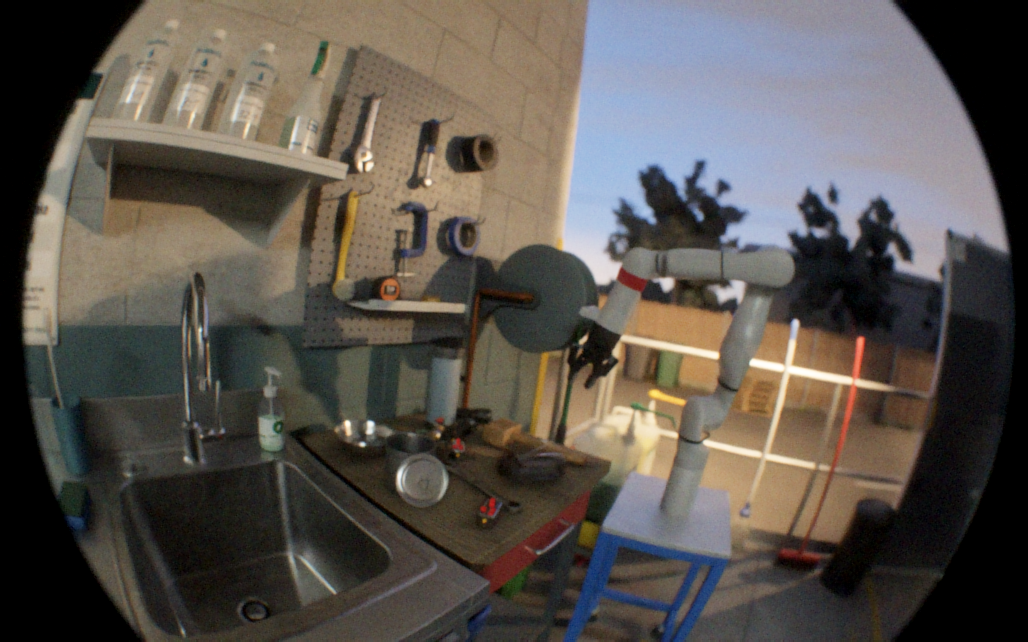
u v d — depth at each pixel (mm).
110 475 345
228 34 471
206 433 543
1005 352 706
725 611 1231
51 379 288
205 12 396
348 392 944
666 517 914
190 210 544
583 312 924
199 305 402
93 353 390
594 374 981
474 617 977
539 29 1304
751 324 802
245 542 565
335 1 643
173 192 501
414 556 475
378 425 908
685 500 915
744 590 1360
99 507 262
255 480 601
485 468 852
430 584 424
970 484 786
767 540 1729
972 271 917
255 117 504
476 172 1133
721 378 895
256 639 233
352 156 792
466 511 660
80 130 258
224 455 587
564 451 944
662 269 887
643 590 1450
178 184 506
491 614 1035
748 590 1354
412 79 884
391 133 880
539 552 686
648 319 9855
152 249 488
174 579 398
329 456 759
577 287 1124
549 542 798
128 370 465
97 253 379
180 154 404
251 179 617
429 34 906
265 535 607
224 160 470
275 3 524
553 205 1600
